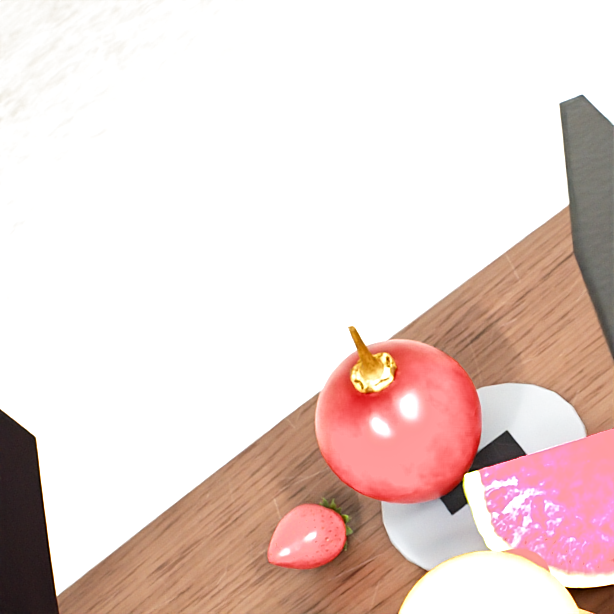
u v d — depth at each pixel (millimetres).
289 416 478
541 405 424
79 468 453
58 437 441
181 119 393
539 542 355
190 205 413
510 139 458
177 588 450
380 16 404
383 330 483
